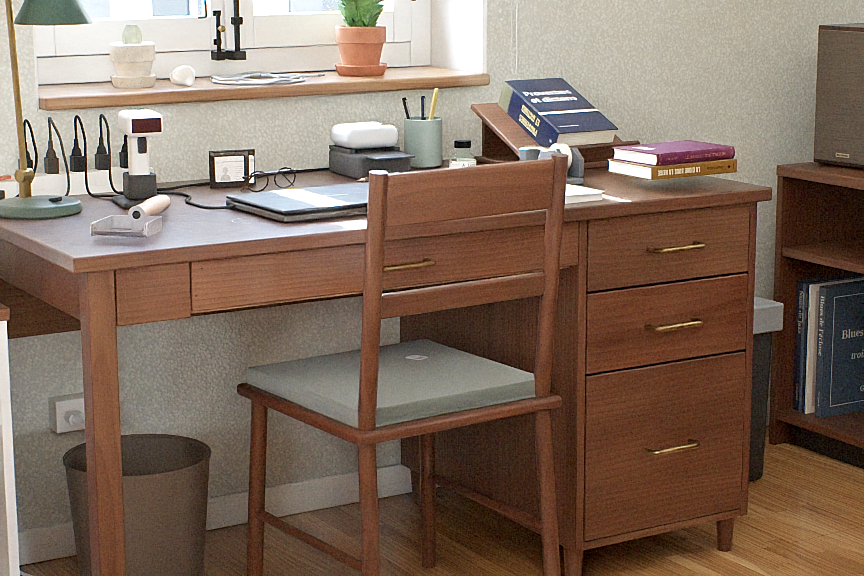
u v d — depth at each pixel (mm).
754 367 4004
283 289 2967
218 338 3703
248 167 3490
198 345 3682
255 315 3738
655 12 4135
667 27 4160
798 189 4251
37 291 3048
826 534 3715
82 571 3238
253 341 3746
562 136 3665
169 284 2865
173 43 3766
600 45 4072
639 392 3393
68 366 3545
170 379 3663
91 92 3497
